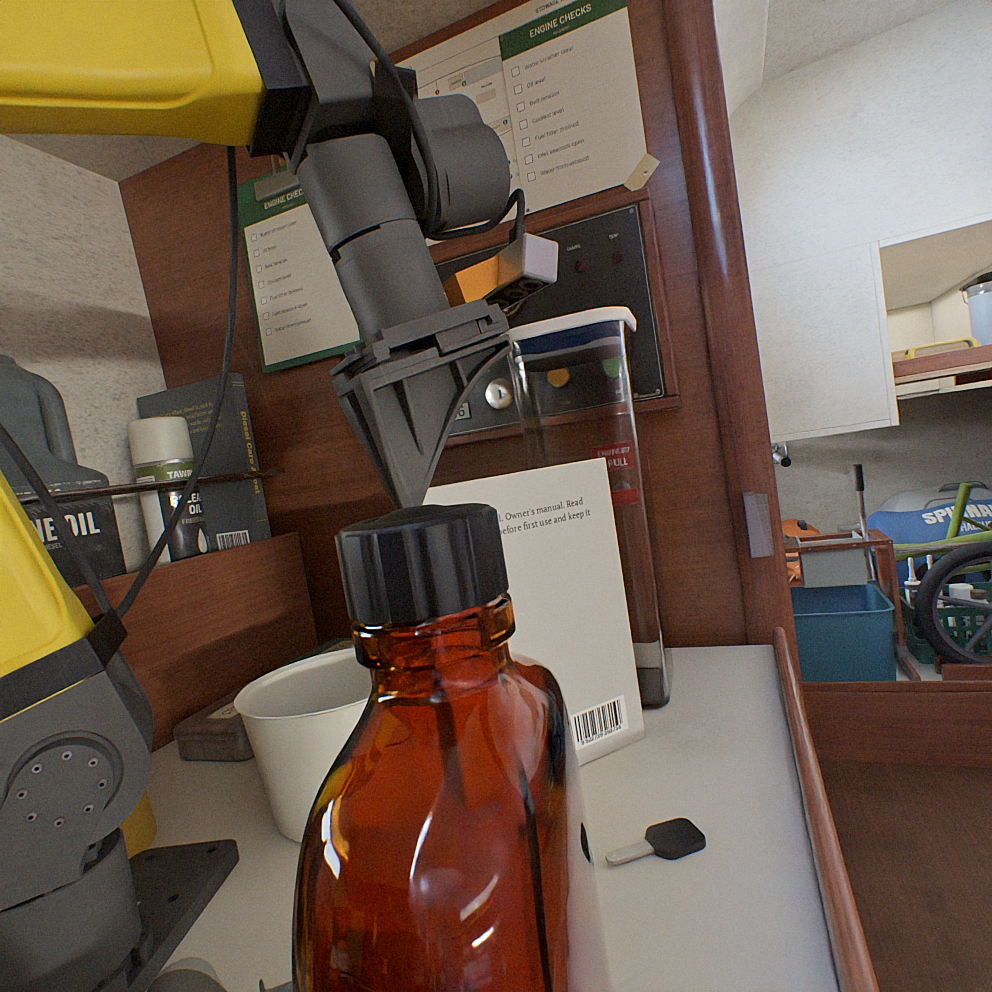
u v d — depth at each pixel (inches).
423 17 25.78
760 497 22.37
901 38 61.36
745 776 14.94
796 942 10.06
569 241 24.13
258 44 11.87
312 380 31.22
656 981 9.74
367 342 12.84
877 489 137.82
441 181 14.01
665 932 10.65
